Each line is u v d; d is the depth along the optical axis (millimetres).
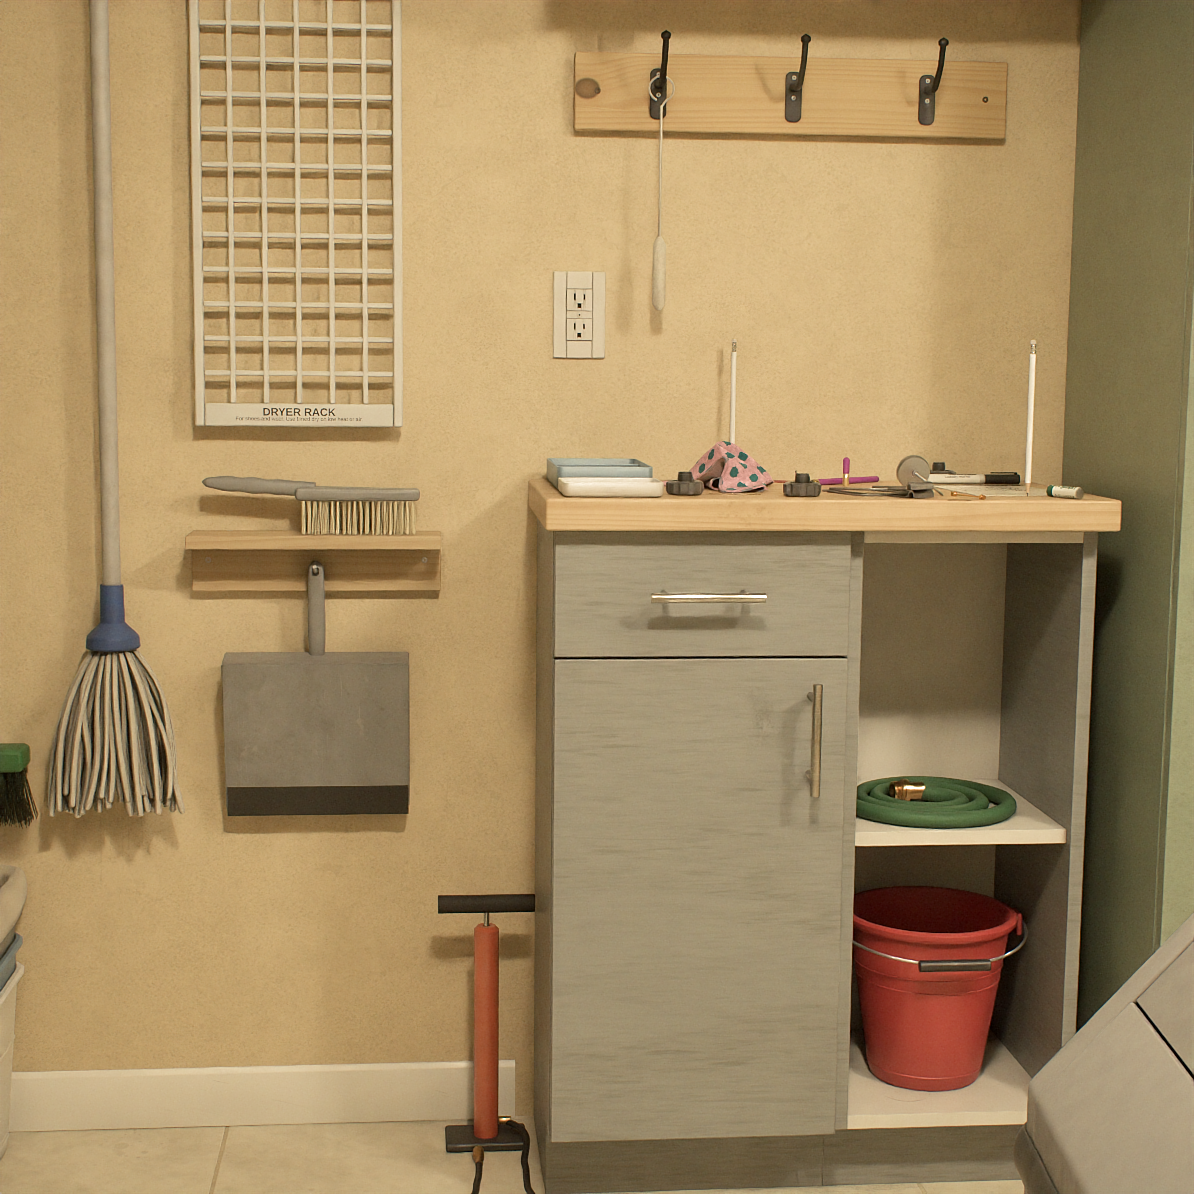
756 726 2310
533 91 2510
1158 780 2292
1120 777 2416
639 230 2547
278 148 2490
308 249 2510
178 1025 2631
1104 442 2470
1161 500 2280
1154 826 2305
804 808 2329
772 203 2559
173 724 2576
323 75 2483
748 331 2578
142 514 2535
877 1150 2476
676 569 2275
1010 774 2629
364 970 2645
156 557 2544
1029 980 2549
